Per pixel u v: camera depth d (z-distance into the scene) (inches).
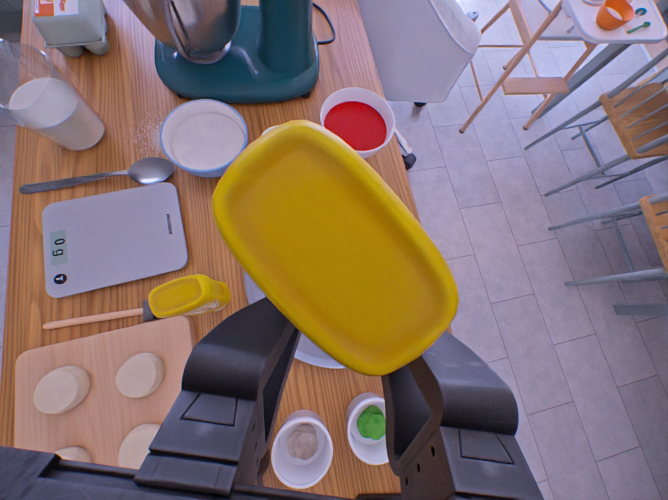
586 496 50.29
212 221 18.67
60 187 17.84
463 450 2.30
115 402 14.84
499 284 58.60
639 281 58.96
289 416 15.99
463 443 2.35
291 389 16.70
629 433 54.03
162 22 15.51
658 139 45.42
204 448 2.09
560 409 53.61
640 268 63.68
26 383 14.58
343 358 2.40
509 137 68.66
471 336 55.12
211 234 18.44
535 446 51.40
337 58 23.35
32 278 16.55
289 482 14.04
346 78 22.94
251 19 21.52
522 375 54.39
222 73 20.00
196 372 2.41
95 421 14.53
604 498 50.57
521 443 51.24
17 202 17.51
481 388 2.51
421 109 67.62
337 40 23.83
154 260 16.94
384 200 2.23
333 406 16.74
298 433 15.51
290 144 2.17
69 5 18.33
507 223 62.51
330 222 2.28
